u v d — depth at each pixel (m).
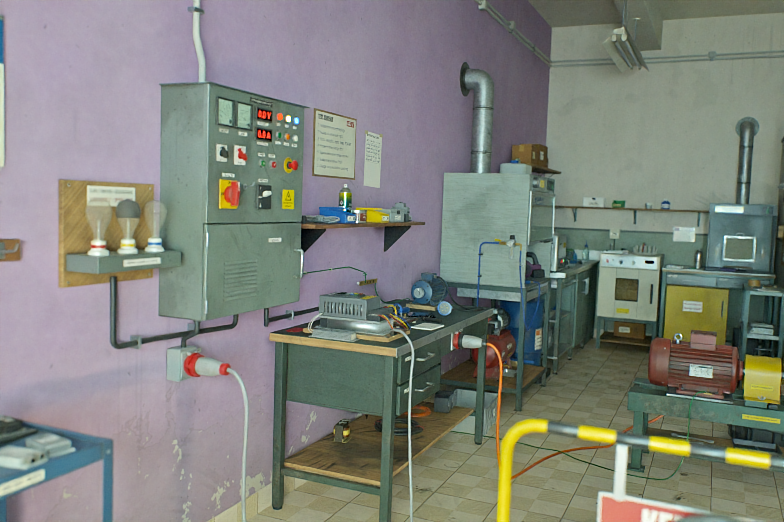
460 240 5.088
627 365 6.586
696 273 6.920
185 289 2.516
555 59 7.975
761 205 6.779
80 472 2.296
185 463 2.761
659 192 7.613
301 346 3.217
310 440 3.630
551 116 8.026
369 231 4.099
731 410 3.720
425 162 4.809
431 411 4.169
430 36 4.752
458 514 3.286
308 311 3.454
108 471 1.755
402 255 4.553
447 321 3.681
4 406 2.032
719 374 3.803
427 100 4.774
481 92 5.313
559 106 7.985
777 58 7.107
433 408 4.232
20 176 2.033
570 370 6.302
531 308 5.819
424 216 4.853
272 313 3.244
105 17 2.274
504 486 1.592
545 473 3.831
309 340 3.127
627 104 7.695
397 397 3.044
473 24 5.532
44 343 2.141
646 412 3.890
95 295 2.307
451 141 5.245
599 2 6.937
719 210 6.926
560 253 6.167
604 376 6.118
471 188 5.035
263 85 3.072
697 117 7.426
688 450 1.434
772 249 6.893
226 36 2.826
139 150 2.442
